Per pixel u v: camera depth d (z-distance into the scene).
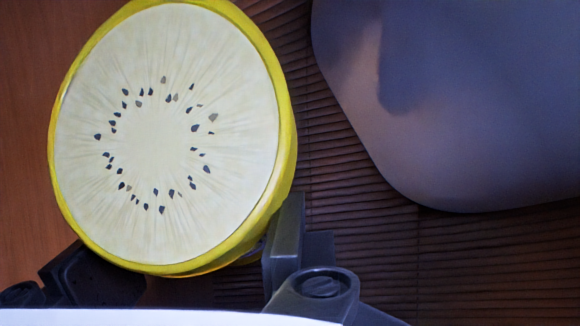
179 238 0.081
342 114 0.198
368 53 0.132
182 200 0.079
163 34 0.074
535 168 0.107
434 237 0.193
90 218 0.087
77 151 0.085
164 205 0.080
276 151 0.071
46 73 0.257
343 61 0.152
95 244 0.088
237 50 0.070
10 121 0.274
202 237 0.079
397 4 0.112
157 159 0.079
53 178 0.088
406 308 0.203
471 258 0.190
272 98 0.070
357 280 0.054
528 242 0.184
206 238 0.078
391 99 0.131
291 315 0.051
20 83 0.266
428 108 0.115
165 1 0.073
